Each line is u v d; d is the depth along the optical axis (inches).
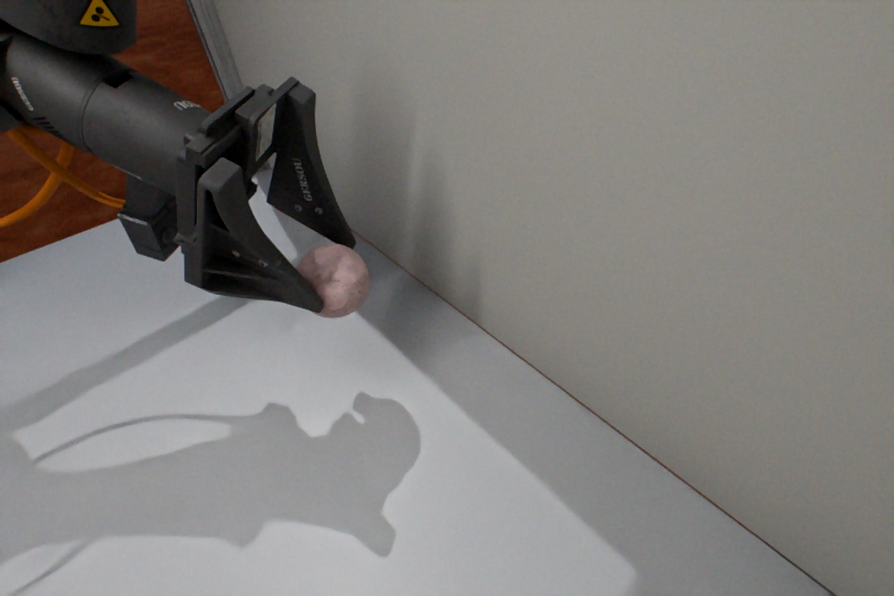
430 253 19.27
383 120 16.40
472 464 14.91
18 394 16.92
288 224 25.16
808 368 9.31
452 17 11.39
